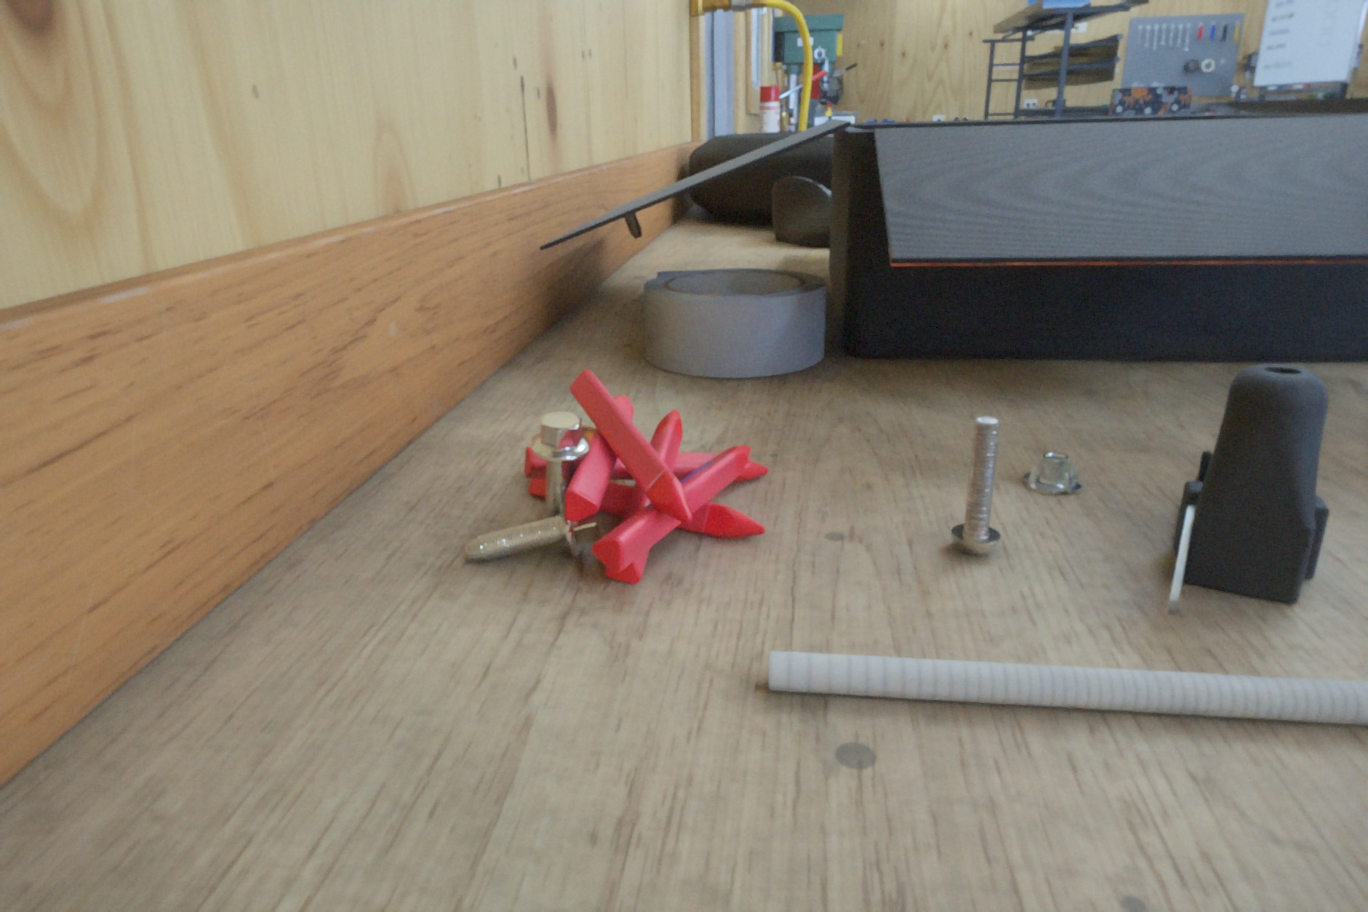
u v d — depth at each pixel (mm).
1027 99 9361
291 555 310
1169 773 197
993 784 196
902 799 192
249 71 332
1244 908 164
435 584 288
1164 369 497
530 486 352
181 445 259
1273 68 4692
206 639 261
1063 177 423
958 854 178
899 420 428
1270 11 4735
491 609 272
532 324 598
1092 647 244
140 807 196
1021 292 506
